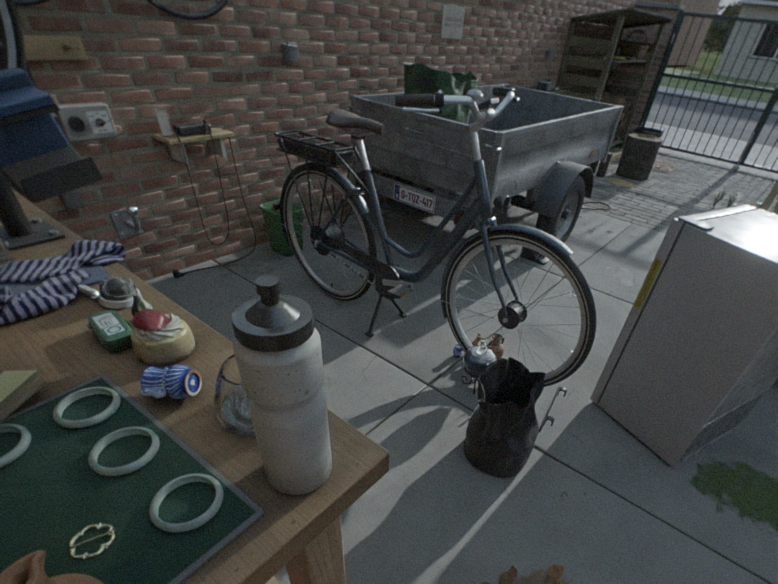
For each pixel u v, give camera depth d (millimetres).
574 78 5027
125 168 2155
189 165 2380
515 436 1527
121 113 2041
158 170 2275
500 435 1510
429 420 1835
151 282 2462
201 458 499
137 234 2321
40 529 420
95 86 1925
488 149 2337
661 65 6035
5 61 875
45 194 561
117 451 496
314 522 464
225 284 2518
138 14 1928
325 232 2204
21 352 612
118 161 2117
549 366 2199
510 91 1525
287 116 2699
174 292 2406
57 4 1723
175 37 2073
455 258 1828
